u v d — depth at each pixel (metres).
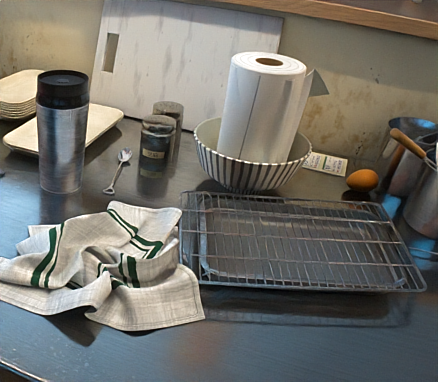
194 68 1.059
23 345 0.566
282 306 0.619
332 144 1.014
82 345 0.568
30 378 0.524
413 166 0.818
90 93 1.182
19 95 1.163
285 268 0.686
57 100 0.782
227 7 1.015
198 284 0.663
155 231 0.754
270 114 0.779
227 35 1.014
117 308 0.621
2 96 1.156
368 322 0.581
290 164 0.787
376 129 0.955
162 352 0.557
